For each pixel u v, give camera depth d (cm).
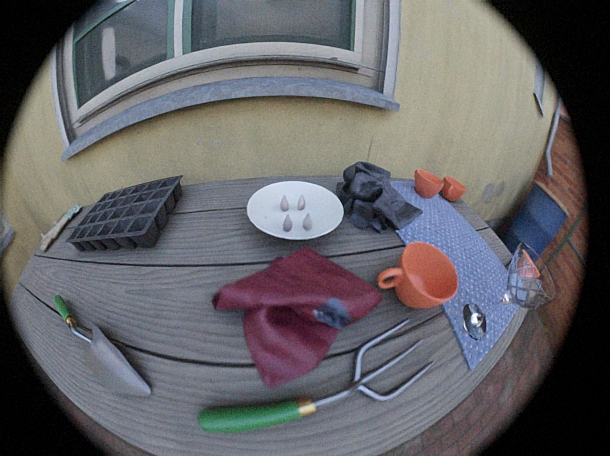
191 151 40.9
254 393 12.1
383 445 6.2
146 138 34.5
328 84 33.9
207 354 14.8
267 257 26.2
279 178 46.0
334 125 41.8
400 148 47.5
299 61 32.6
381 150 47.8
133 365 10.9
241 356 15.2
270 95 34.8
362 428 8.5
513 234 81.4
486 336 12.0
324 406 11.1
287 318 17.9
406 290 16.8
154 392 9.4
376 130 43.2
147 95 29.6
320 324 18.3
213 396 11.1
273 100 35.8
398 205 36.2
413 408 8.9
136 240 23.6
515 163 51.4
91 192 38.3
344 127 42.3
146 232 23.4
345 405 11.0
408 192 43.4
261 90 31.1
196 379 12.2
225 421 7.9
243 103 35.2
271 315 16.6
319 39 29.2
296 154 46.7
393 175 54.6
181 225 31.0
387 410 9.6
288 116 39.1
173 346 14.6
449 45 19.6
